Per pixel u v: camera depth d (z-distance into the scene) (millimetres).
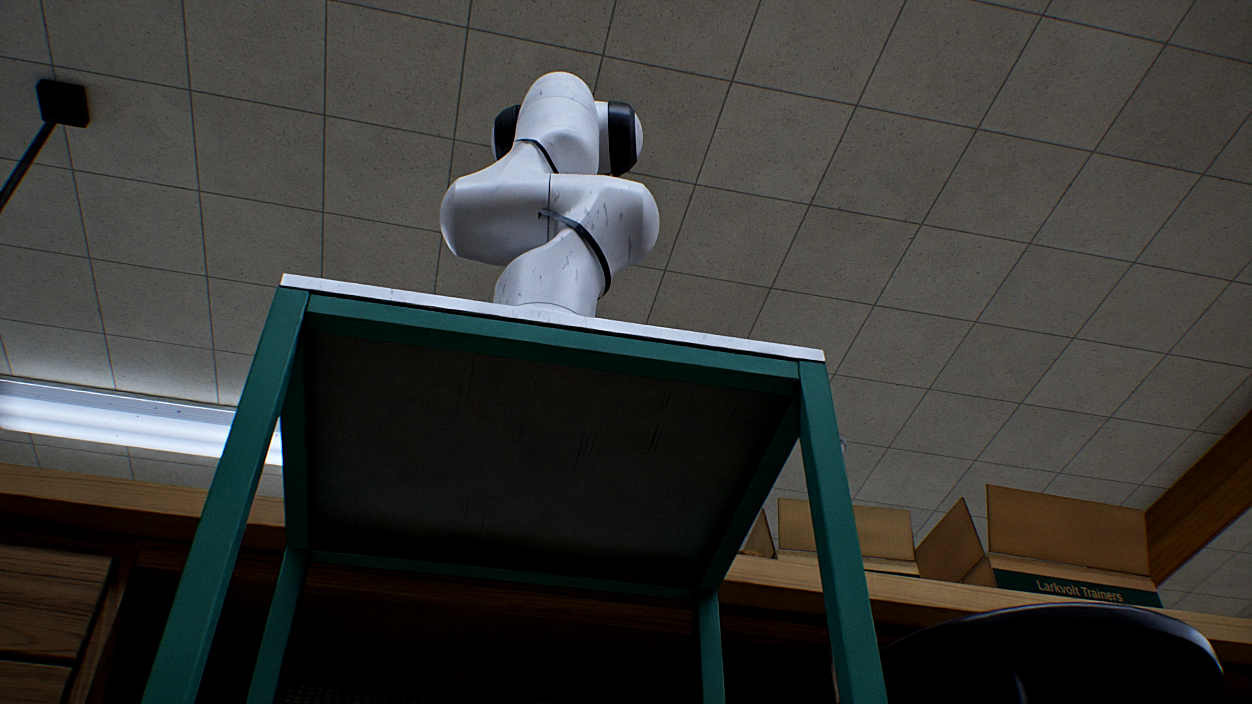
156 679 587
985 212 2664
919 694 847
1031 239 2731
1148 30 2284
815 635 1248
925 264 2796
